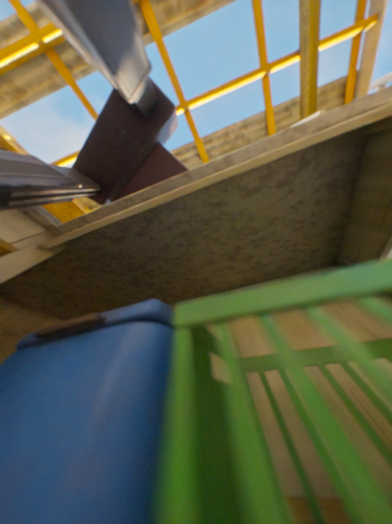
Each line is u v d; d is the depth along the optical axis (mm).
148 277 623
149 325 203
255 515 54
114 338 191
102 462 102
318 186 400
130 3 180
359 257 500
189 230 476
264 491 57
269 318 116
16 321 677
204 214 441
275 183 390
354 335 404
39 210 422
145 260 557
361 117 250
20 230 384
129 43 216
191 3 932
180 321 137
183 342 122
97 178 509
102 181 516
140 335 188
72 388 152
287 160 356
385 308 97
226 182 383
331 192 412
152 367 163
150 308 218
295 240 522
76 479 96
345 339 90
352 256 526
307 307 114
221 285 683
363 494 51
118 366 156
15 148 867
